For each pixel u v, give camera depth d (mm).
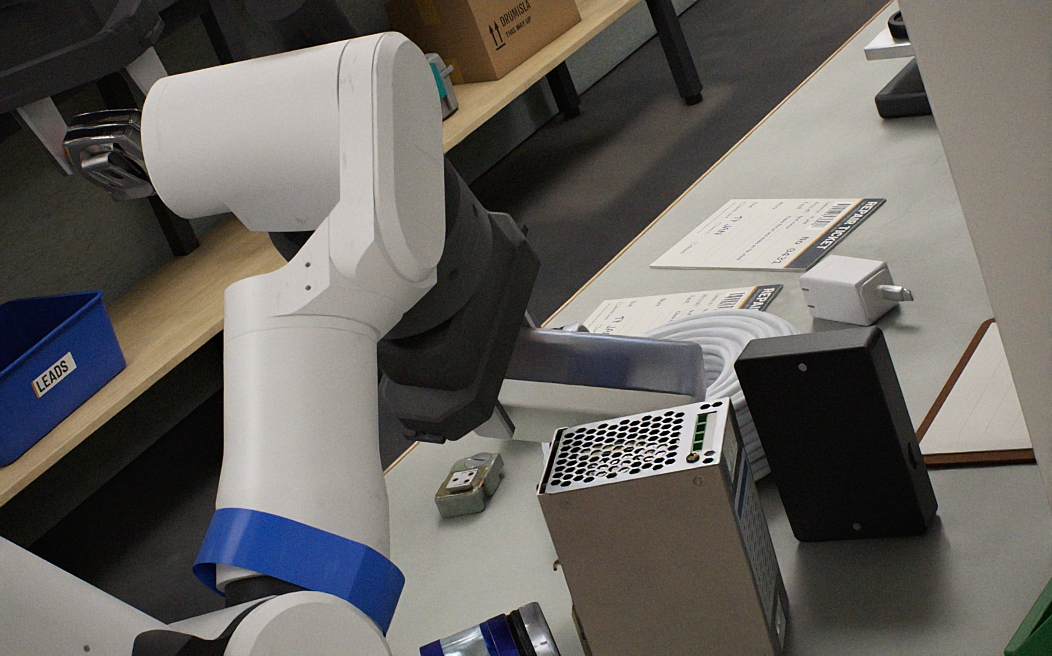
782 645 1058
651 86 4956
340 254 868
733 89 4723
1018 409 1180
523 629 1064
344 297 871
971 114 485
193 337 3602
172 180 920
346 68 890
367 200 869
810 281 1373
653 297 1515
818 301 1378
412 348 1020
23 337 3709
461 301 999
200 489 3790
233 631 787
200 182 918
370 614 842
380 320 892
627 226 4197
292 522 842
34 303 3653
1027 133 479
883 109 1666
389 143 877
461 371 1035
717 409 1039
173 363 3552
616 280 1574
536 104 4953
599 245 4159
